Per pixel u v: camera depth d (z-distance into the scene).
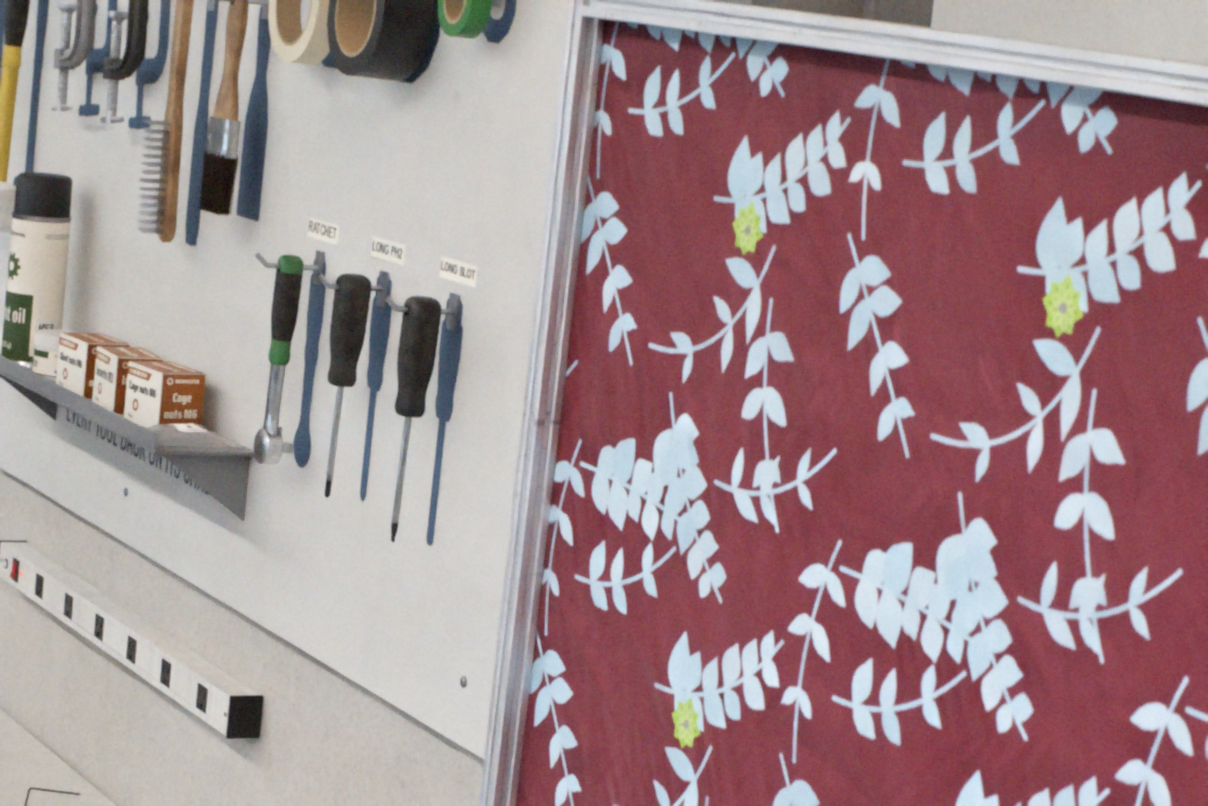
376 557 2.729
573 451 2.026
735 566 1.846
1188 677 1.469
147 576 3.290
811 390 1.768
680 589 1.905
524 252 2.473
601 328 1.990
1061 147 1.552
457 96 2.576
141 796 3.314
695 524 1.887
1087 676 1.541
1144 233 1.493
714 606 1.869
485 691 2.545
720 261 1.856
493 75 2.517
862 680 1.725
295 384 2.883
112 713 3.390
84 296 3.396
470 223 2.558
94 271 3.367
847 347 1.734
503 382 2.509
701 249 1.876
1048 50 1.529
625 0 1.916
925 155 1.661
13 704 3.694
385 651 2.715
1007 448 1.600
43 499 3.588
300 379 2.873
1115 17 3.853
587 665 2.012
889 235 1.694
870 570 1.717
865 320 1.717
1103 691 1.530
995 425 1.609
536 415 2.032
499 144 2.509
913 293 1.674
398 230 2.681
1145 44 3.884
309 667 2.914
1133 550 1.507
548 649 2.060
